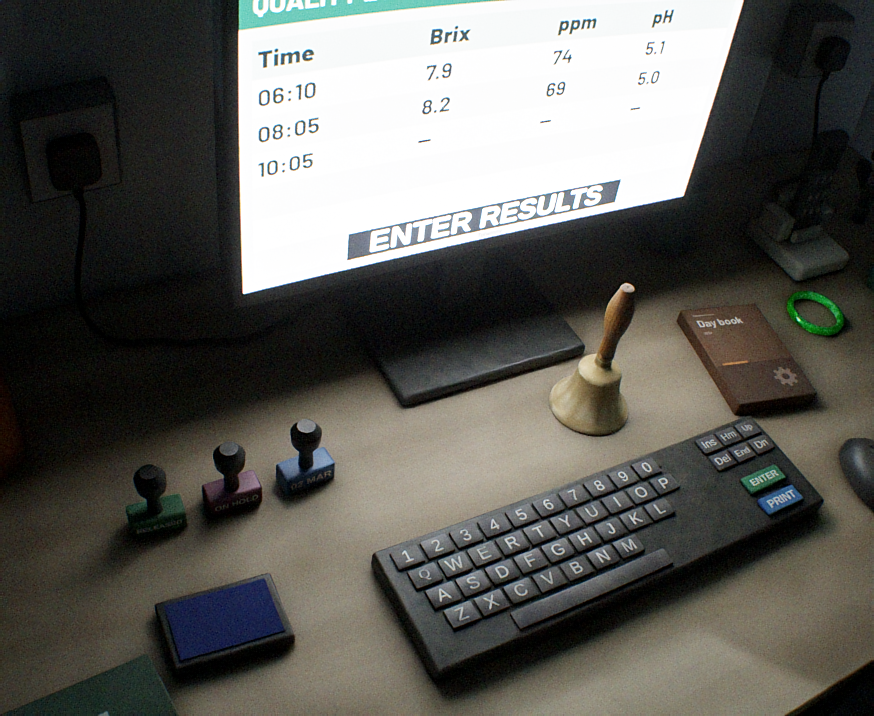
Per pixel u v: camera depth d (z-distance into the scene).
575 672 0.750
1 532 0.777
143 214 0.974
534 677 0.744
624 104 0.875
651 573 0.802
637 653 0.768
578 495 0.852
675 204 1.018
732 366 1.008
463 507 0.858
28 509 0.798
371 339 0.980
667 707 0.734
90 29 0.803
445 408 0.942
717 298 1.119
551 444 0.924
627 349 1.034
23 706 0.653
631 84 0.860
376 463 0.883
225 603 0.743
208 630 0.724
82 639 0.718
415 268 1.092
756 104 1.313
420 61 0.737
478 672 0.742
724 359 1.014
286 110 0.711
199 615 0.732
